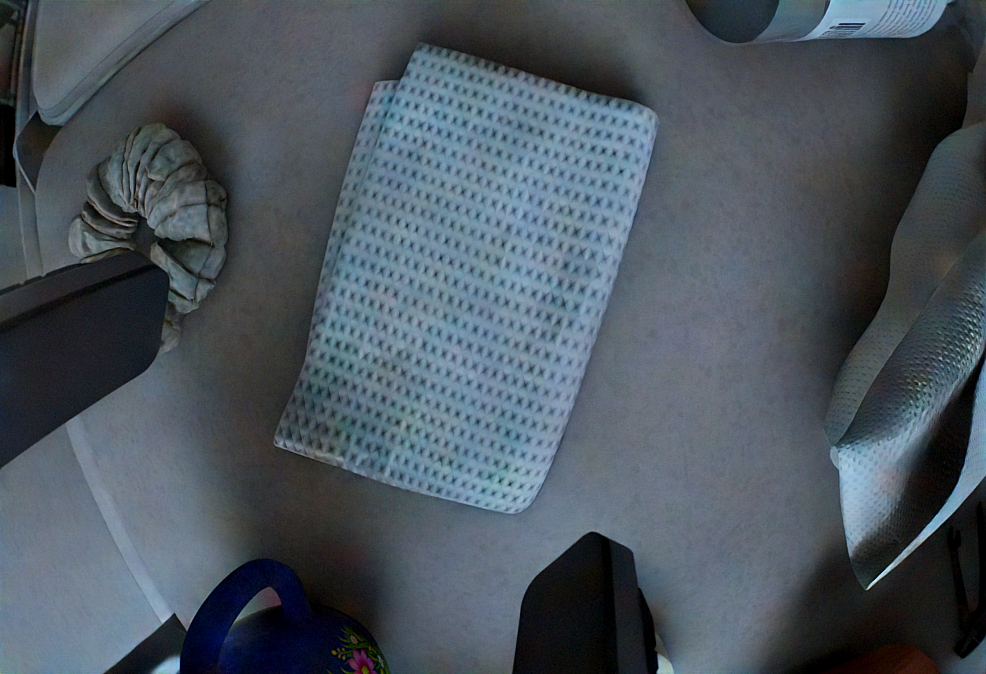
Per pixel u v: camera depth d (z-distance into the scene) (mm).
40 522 680
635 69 148
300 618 154
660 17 143
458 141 139
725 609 169
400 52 156
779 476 160
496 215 140
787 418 157
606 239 134
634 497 167
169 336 165
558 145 135
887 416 92
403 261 145
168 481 193
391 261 145
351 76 159
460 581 179
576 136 134
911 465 93
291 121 164
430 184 141
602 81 150
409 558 180
